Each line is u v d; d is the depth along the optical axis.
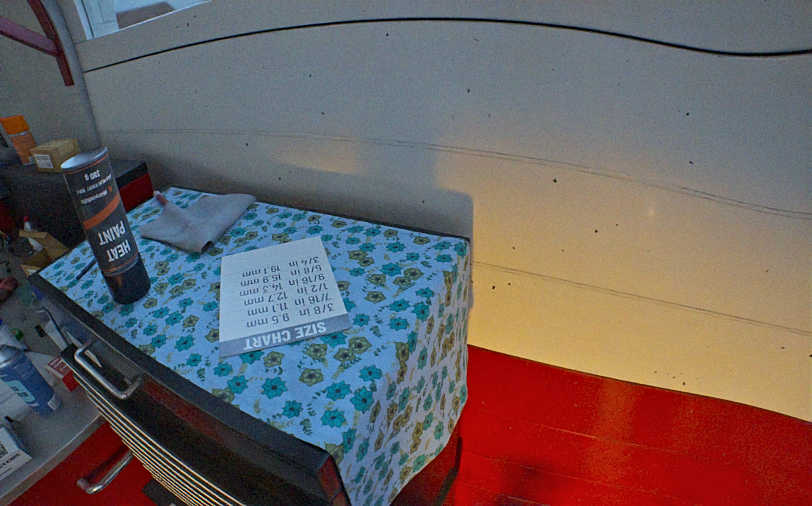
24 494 0.692
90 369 0.439
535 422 0.916
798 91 0.395
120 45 0.894
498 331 0.826
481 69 0.587
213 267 0.575
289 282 0.535
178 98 0.892
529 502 1.117
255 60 0.747
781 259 0.491
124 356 0.427
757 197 0.471
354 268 0.557
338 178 0.807
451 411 0.581
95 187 0.421
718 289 0.567
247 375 0.406
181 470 0.510
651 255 0.605
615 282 0.659
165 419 0.489
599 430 0.842
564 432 0.891
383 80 0.664
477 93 0.610
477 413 0.985
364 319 0.472
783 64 0.390
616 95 0.515
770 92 0.406
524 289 0.750
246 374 0.407
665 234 0.577
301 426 0.353
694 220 0.541
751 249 0.508
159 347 0.439
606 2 0.453
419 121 0.676
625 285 0.653
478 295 0.803
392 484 0.482
